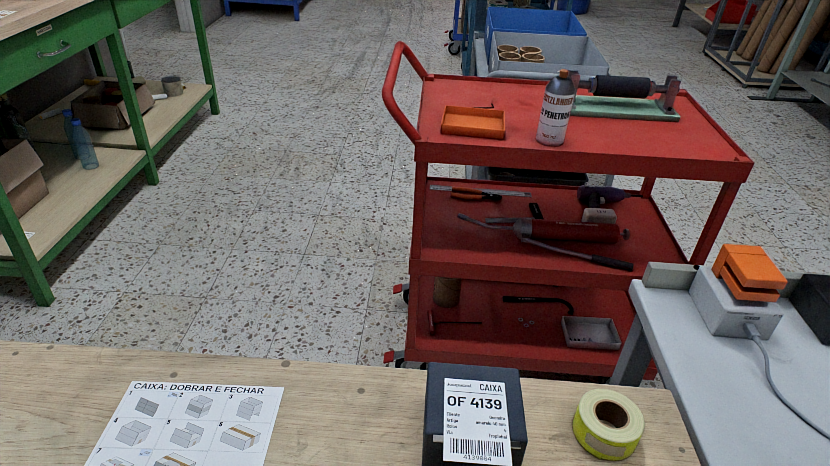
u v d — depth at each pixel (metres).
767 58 4.230
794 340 0.891
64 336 1.856
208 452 0.684
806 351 0.873
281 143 3.076
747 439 0.736
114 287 2.060
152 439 0.695
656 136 1.337
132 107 2.418
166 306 1.991
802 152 3.272
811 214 2.709
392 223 2.485
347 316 1.989
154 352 0.809
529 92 1.541
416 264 1.440
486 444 0.624
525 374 1.809
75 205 2.150
